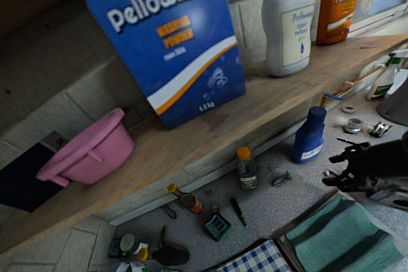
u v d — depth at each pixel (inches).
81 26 7.38
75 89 9.50
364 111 21.26
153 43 5.55
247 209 18.09
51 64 7.84
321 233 11.35
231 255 14.36
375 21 17.98
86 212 6.41
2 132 8.64
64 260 12.77
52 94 8.93
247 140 21.79
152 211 23.33
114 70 9.98
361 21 17.04
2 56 6.36
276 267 11.52
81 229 16.75
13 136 9.19
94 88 10.12
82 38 7.80
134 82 11.24
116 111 8.09
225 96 8.61
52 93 8.89
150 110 13.48
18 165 6.97
